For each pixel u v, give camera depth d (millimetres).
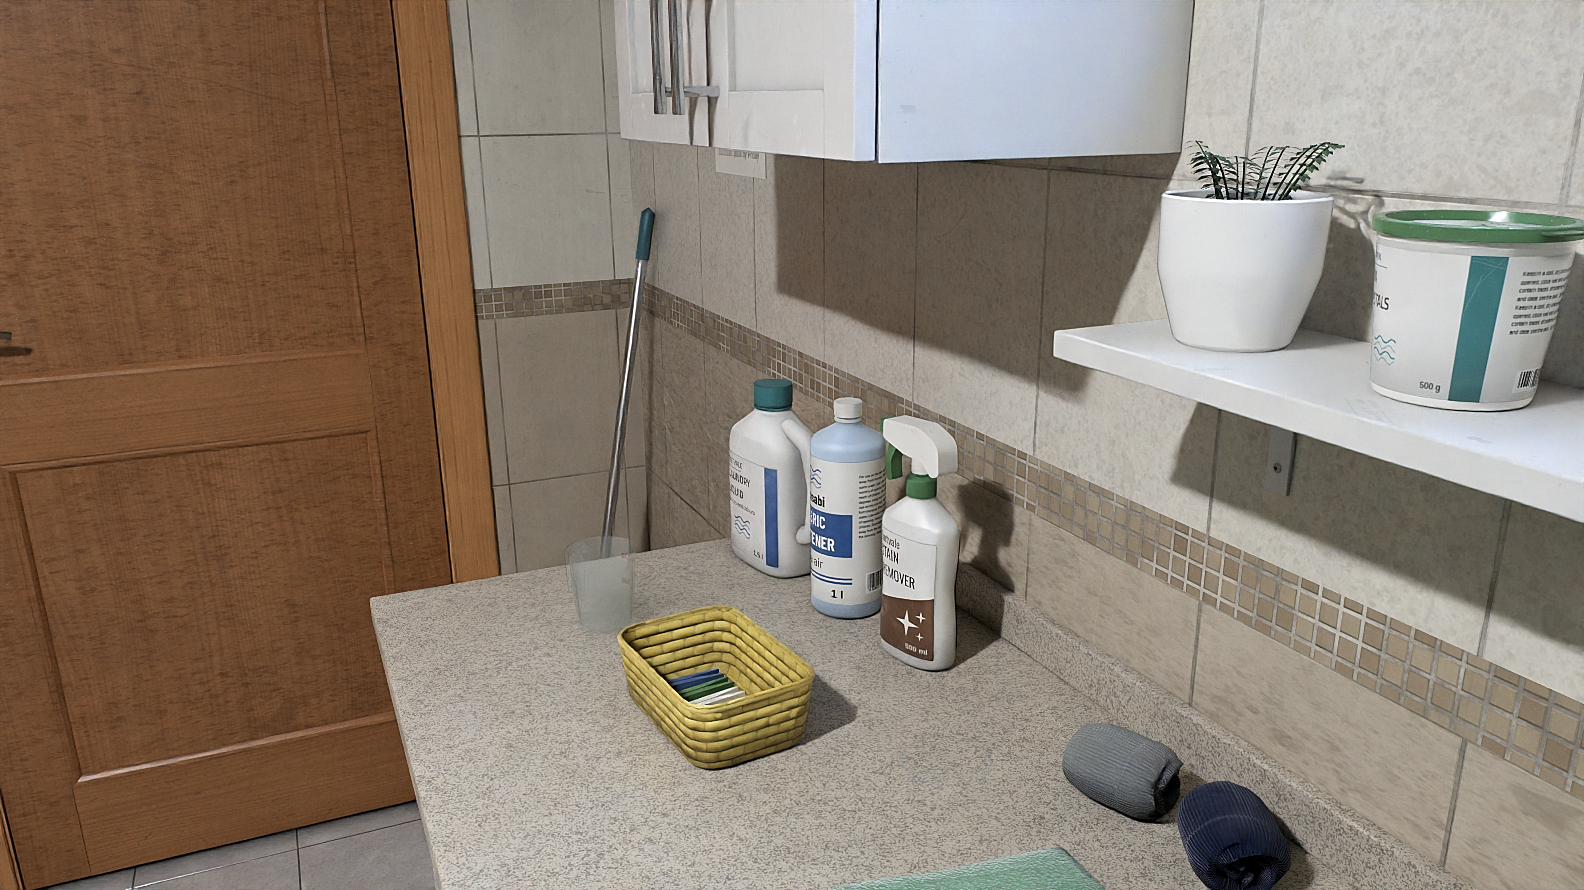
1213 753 991
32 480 2083
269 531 2274
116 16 1951
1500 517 744
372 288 2225
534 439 2431
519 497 2452
